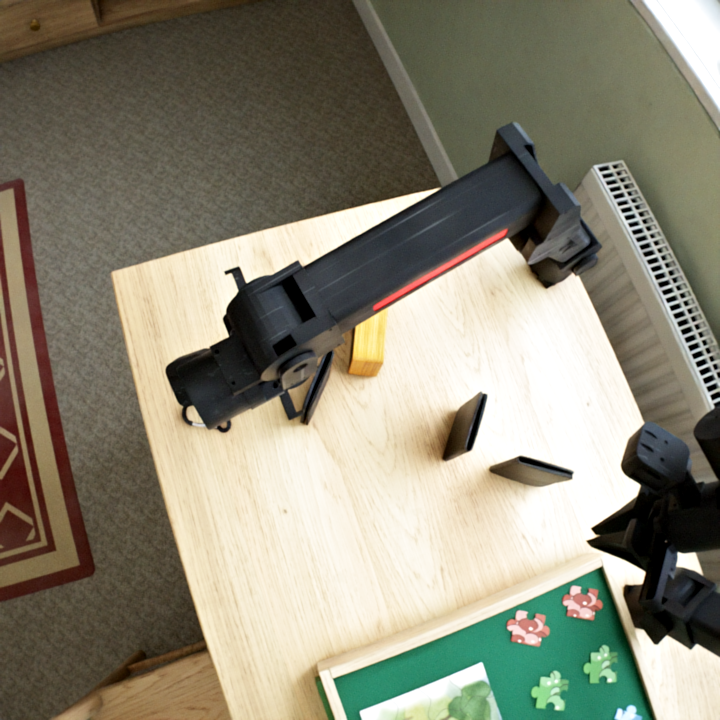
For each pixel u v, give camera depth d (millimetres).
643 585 438
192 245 1587
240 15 1868
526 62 1142
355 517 701
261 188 1664
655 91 838
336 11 1917
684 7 802
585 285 1041
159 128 1693
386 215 831
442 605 680
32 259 1521
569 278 834
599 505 737
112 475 1382
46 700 1203
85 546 1319
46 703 1201
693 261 880
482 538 709
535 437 756
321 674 597
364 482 715
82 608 1280
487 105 1352
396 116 1795
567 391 780
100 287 1522
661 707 618
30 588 1272
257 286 413
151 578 1321
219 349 461
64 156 1632
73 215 1577
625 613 649
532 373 782
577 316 816
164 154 1667
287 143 1720
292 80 1798
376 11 1804
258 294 412
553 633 641
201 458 702
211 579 661
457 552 701
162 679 864
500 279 820
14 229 1539
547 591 656
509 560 704
